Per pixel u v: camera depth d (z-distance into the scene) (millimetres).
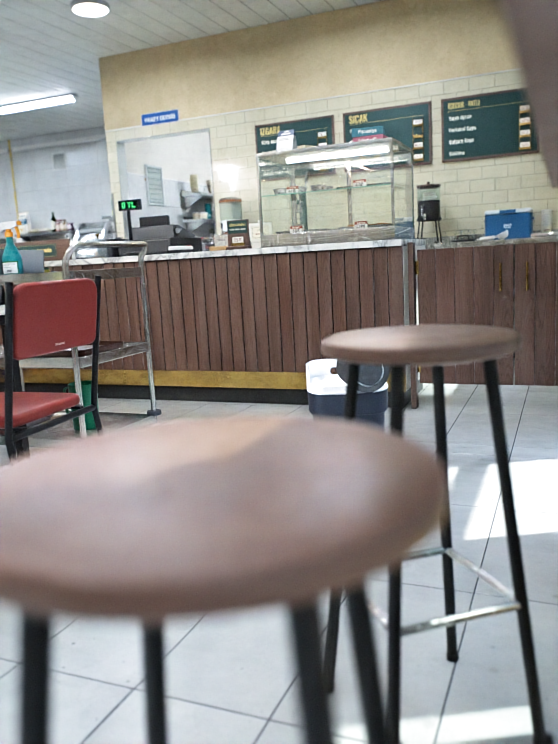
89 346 3055
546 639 1497
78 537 357
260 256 3903
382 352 1013
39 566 330
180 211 7974
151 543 344
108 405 4299
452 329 1177
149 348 3110
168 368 4274
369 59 5752
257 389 4096
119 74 6680
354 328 3763
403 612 1641
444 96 5576
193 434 556
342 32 5798
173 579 312
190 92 6426
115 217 6981
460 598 1691
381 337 1121
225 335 4079
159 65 6500
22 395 2225
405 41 5618
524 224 5143
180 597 312
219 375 4140
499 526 2111
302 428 554
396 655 1073
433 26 5517
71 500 413
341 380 2106
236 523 362
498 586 1201
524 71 422
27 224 10588
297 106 6057
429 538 383
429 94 5618
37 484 447
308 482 422
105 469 474
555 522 2118
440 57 5537
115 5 5416
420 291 3630
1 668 1504
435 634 1540
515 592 1143
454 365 3629
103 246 2723
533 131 5351
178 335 4204
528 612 1143
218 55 6257
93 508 397
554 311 3394
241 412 3890
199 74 6360
